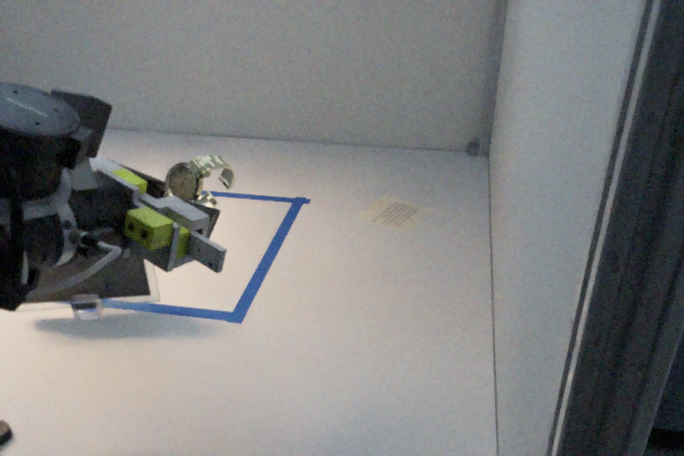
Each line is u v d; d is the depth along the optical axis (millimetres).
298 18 1136
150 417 619
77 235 438
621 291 179
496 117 1041
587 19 326
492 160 1047
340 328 736
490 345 708
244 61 1195
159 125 1298
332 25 1130
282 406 630
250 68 1200
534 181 479
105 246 427
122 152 1210
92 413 625
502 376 594
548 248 385
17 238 378
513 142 686
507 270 630
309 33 1145
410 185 1073
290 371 673
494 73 1100
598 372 189
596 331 182
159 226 456
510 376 529
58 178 400
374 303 779
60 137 372
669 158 158
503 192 762
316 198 1033
